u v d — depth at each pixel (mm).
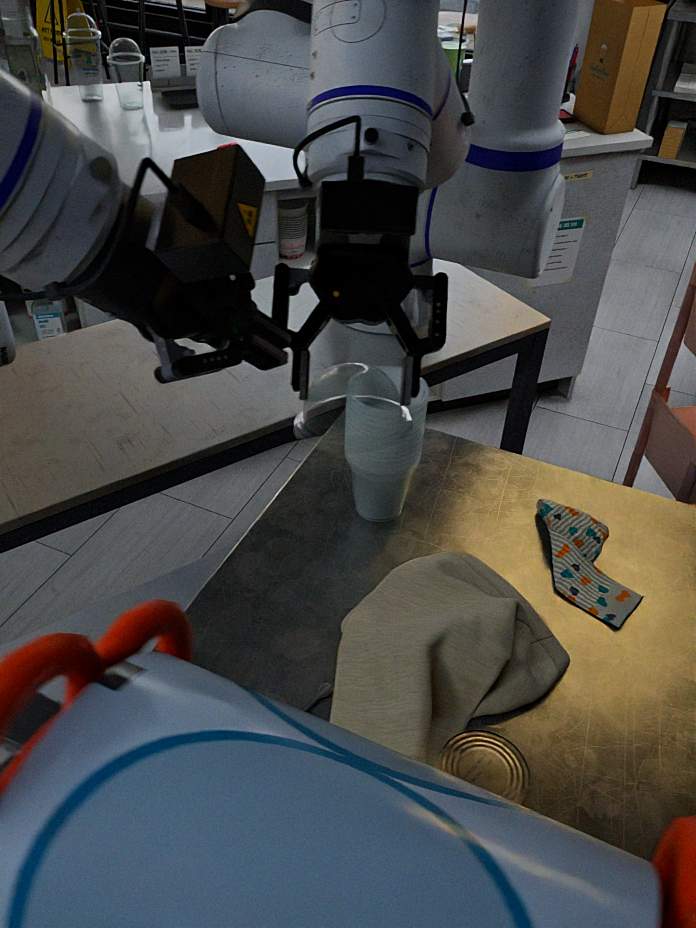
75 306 2257
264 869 164
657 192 4209
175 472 1142
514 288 2409
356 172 576
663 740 833
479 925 157
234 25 803
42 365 1291
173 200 446
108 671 201
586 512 1085
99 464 1115
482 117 1161
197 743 184
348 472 1131
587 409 2758
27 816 173
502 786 680
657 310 3284
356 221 566
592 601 962
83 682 202
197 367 543
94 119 2213
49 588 2093
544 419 2708
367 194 561
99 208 463
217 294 570
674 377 2921
